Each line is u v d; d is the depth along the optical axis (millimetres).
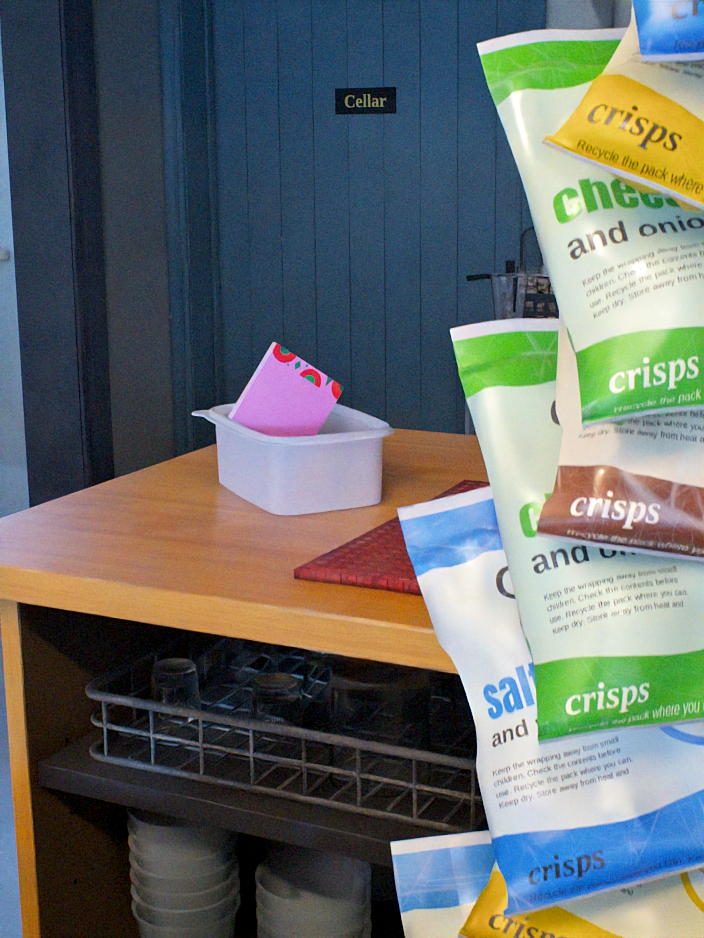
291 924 1467
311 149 4418
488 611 678
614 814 635
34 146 4083
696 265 571
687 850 636
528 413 662
